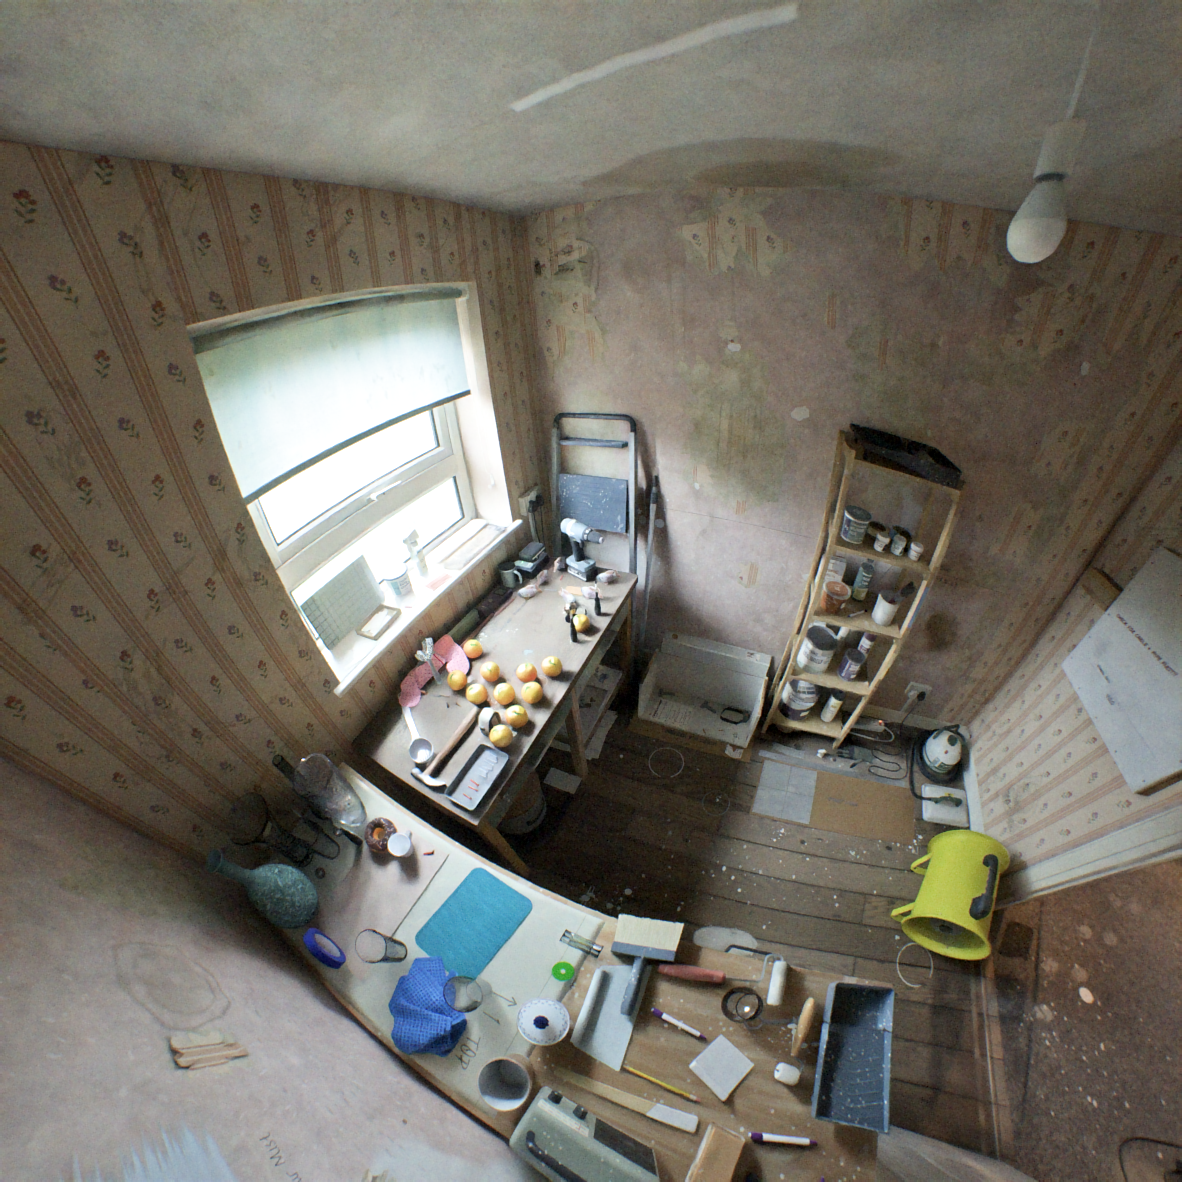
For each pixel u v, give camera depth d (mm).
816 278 884
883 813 1404
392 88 291
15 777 250
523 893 772
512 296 1284
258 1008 329
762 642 1945
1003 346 666
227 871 483
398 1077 376
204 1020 235
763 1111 323
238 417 645
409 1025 466
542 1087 401
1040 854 720
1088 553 789
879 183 544
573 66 305
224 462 603
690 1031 471
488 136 491
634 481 1656
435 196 759
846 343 980
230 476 627
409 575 1494
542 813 1607
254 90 209
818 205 711
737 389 1292
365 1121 245
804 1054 388
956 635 1342
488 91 345
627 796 1741
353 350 876
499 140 515
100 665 407
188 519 556
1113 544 689
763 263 934
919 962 823
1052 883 623
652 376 1406
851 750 1711
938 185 462
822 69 256
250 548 724
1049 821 740
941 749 1438
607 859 1501
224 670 697
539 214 1084
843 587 1377
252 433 695
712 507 1649
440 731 1163
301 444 841
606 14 211
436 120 399
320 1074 283
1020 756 1018
